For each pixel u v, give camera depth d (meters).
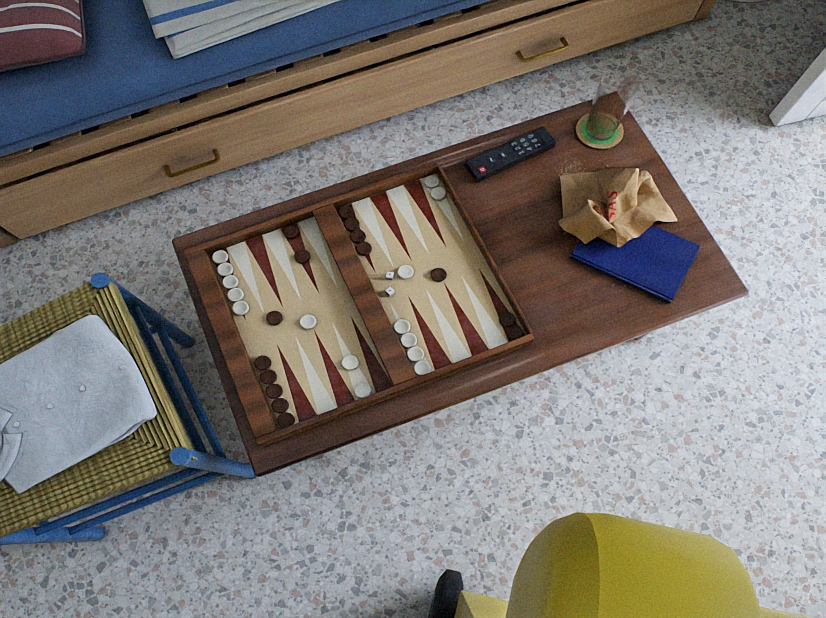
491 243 1.227
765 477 1.474
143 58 1.400
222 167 1.701
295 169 1.770
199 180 1.767
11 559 1.461
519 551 1.439
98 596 1.431
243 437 1.122
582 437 1.516
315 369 1.149
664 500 1.465
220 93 1.499
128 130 1.481
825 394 1.531
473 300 1.183
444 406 1.132
